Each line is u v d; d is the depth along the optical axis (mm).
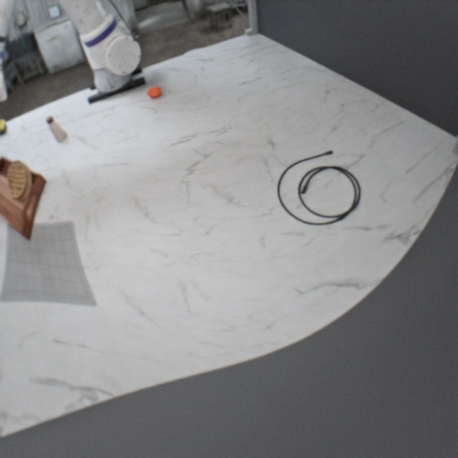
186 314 186
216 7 3609
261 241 375
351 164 543
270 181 522
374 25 728
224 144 643
